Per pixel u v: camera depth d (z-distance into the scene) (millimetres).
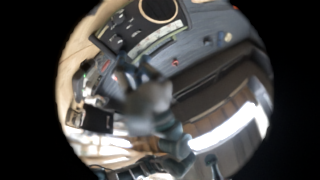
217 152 555
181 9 82
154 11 77
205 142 808
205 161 172
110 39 89
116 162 419
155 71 105
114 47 102
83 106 251
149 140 1602
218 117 1055
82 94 149
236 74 565
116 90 601
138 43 135
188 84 603
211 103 668
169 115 113
